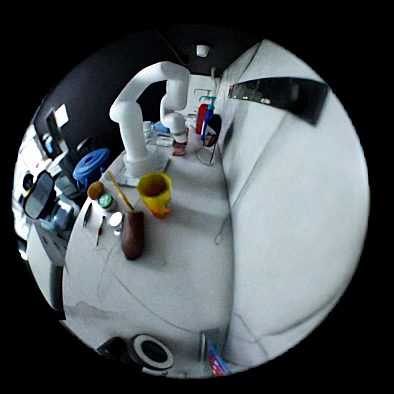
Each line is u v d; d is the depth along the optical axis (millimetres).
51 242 270
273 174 155
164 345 78
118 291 167
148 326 121
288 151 112
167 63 121
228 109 410
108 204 270
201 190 390
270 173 164
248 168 252
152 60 379
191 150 554
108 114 995
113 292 160
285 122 101
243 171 281
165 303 175
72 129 933
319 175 59
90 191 264
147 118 1106
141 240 230
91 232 242
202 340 98
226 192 398
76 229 229
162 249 259
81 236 223
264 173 183
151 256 244
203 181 418
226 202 371
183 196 366
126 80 552
